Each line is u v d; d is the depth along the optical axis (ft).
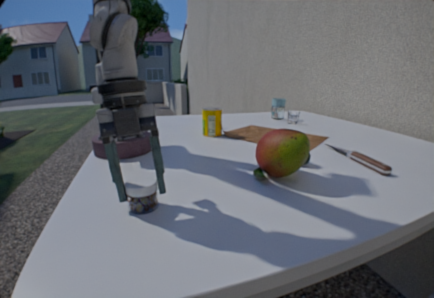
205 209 1.208
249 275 0.792
